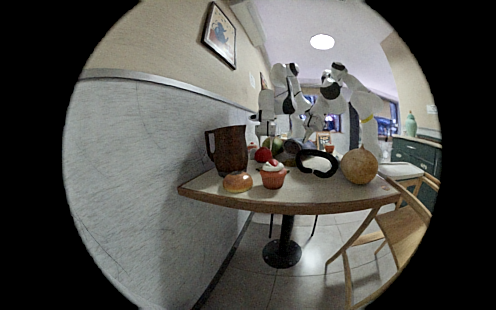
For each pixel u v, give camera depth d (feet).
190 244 1.209
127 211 0.542
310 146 2.020
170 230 0.967
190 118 1.373
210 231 1.699
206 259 1.442
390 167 1.049
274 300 1.048
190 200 1.367
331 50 5.013
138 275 0.307
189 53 1.092
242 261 2.198
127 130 0.601
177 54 0.916
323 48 4.980
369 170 0.697
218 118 2.019
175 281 0.698
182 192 1.106
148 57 0.578
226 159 1.282
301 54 6.575
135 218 0.602
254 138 4.241
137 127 0.699
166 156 1.050
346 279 0.695
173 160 1.144
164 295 0.390
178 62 0.979
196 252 1.274
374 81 6.578
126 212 0.529
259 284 1.513
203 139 1.659
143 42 0.420
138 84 0.602
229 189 1.032
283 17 3.008
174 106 1.097
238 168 1.347
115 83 0.364
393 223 0.586
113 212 0.398
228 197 0.958
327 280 1.195
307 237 2.754
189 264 1.063
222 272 1.764
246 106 3.393
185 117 1.287
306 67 8.608
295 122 2.995
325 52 5.511
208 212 1.714
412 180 0.560
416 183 0.489
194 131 1.466
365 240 1.150
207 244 1.560
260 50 5.481
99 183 0.324
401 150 2.178
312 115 1.721
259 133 1.984
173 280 0.681
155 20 0.342
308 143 2.058
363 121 1.447
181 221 1.160
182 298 0.589
